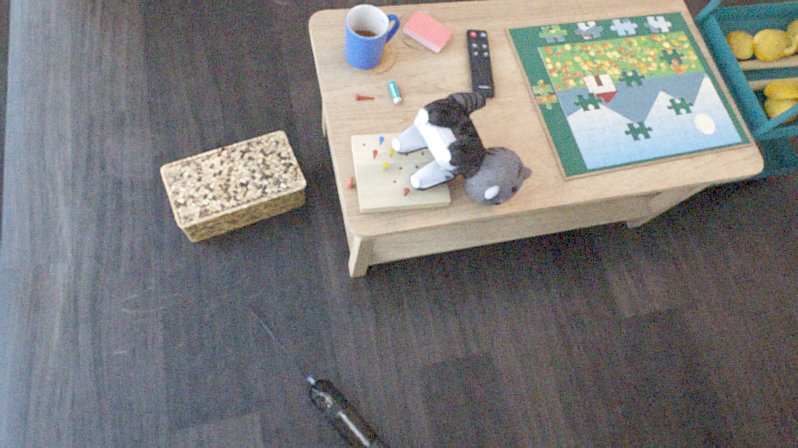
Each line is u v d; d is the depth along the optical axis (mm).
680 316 1384
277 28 1514
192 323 1181
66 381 1098
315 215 1323
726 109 1108
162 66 1408
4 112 1290
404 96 996
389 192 893
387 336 1242
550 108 1032
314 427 1143
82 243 1206
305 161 1374
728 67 1184
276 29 1513
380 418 1172
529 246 1388
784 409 1336
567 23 1125
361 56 953
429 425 1183
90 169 1273
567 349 1301
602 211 1324
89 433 1070
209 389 1137
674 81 1110
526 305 1326
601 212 1322
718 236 1497
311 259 1280
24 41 1370
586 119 1034
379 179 899
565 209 1308
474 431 1195
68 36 1396
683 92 1103
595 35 1122
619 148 1022
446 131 836
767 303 1442
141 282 1195
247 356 1174
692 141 1058
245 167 1205
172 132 1343
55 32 1394
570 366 1286
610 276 1394
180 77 1405
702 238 1485
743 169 1065
